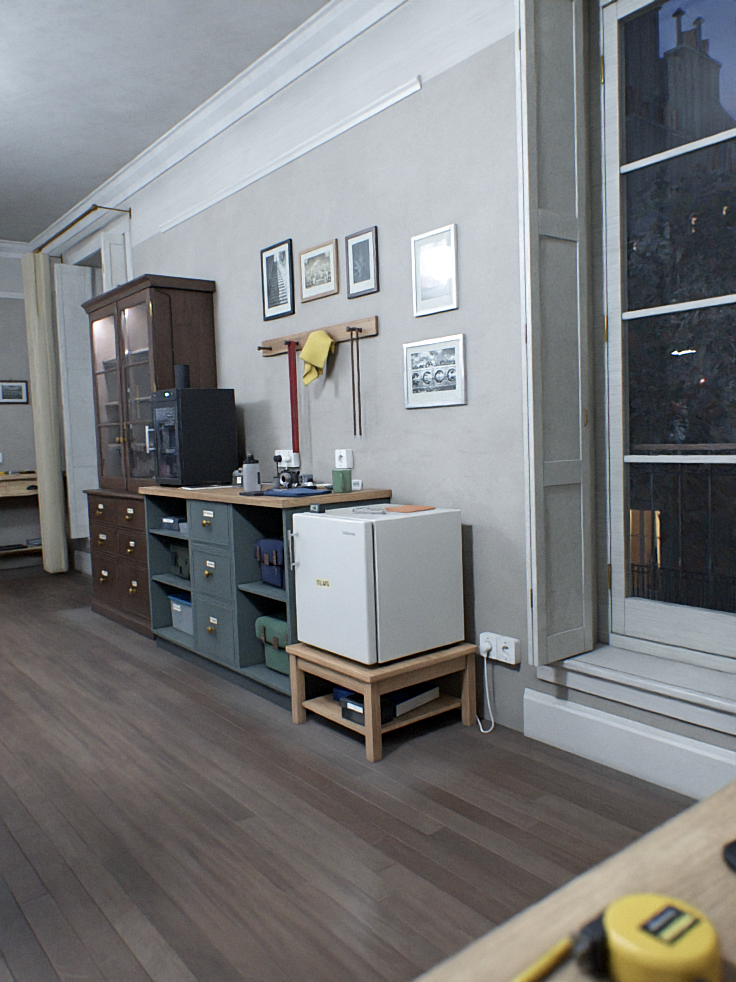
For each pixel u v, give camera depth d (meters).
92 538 4.943
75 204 5.754
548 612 2.505
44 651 4.081
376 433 3.309
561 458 2.518
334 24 3.242
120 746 2.772
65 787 2.457
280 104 3.714
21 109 4.094
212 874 1.937
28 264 6.082
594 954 0.445
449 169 2.859
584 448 2.579
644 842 0.590
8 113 4.137
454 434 2.936
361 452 3.401
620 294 2.583
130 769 2.574
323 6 3.211
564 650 2.552
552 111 2.436
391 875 1.905
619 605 2.669
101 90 3.906
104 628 4.538
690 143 2.363
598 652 2.632
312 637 2.827
